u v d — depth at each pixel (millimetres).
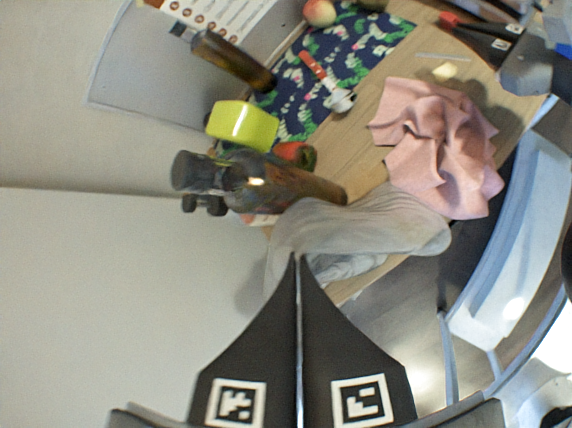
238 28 353
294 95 423
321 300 88
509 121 181
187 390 273
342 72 356
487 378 594
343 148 359
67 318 196
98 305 265
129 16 195
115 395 172
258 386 53
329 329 73
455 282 861
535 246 419
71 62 179
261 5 323
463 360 740
